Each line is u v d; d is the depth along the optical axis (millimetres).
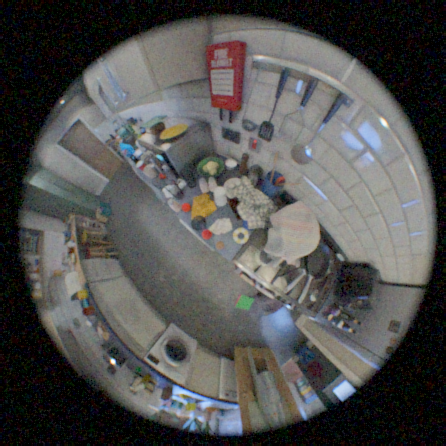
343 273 463
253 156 546
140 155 775
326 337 479
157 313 1130
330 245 541
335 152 206
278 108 219
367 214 217
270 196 576
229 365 744
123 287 966
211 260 1403
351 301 273
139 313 842
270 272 544
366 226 247
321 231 538
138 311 857
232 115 343
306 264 465
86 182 1141
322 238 573
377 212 163
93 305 363
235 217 600
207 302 1254
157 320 969
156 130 416
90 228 1010
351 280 359
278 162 464
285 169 469
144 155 659
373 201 165
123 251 1396
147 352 439
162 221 1533
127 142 676
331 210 411
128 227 1508
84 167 891
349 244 413
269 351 890
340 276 476
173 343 835
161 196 637
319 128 175
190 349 808
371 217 201
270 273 543
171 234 1485
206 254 1422
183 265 1381
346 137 131
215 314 1205
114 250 1390
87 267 583
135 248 1419
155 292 1257
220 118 390
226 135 486
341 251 494
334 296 450
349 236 385
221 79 166
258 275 530
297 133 265
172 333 919
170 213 1564
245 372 510
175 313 1184
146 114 609
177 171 555
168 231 1496
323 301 435
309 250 362
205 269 1373
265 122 288
